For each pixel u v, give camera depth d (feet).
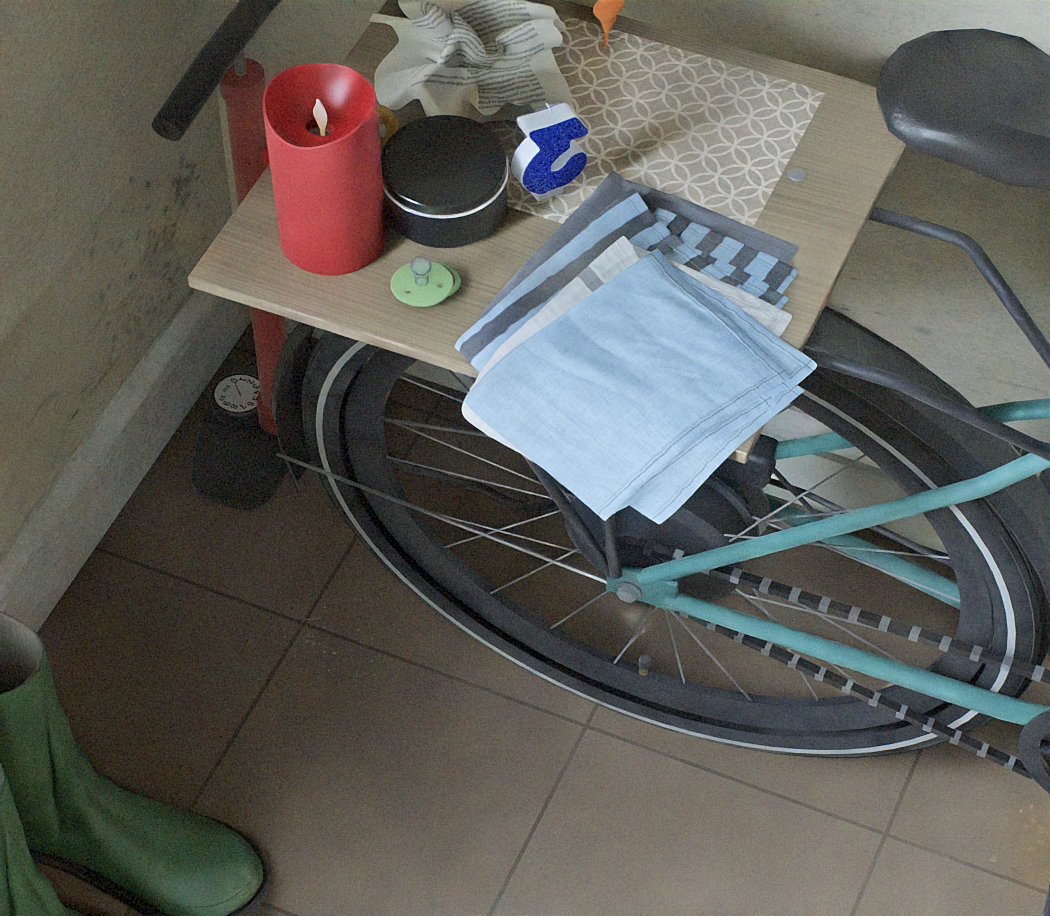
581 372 5.374
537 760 7.625
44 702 6.596
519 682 7.796
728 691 7.457
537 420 5.395
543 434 5.406
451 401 8.478
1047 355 5.790
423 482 8.267
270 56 7.535
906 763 7.635
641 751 7.649
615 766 7.616
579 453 5.399
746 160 5.839
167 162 7.628
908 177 6.832
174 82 7.453
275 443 8.302
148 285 7.848
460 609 7.727
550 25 5.905
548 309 5.481
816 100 5.963
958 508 6.075
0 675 6.874
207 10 7.478
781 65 6.039
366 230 5.540
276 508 8.194
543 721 7.710
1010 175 4.941
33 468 7.531
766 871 7.404
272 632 7.897
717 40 6.699
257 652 7.851
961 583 6.428
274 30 7.426
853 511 6.141
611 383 5.355
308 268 5.619
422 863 7.405
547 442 5.412
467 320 5.541
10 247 6.824
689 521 6.594
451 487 8.256
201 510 8.185
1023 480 6.029
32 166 6.767
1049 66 5.025
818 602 6.528
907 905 7.341
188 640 7.875
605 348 5.416
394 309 5.563
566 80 5.994
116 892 7.271
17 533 7.591
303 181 5.357
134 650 7.850
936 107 4.955
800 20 6.514
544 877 7.382
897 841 7.471
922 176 6.806
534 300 5.528
